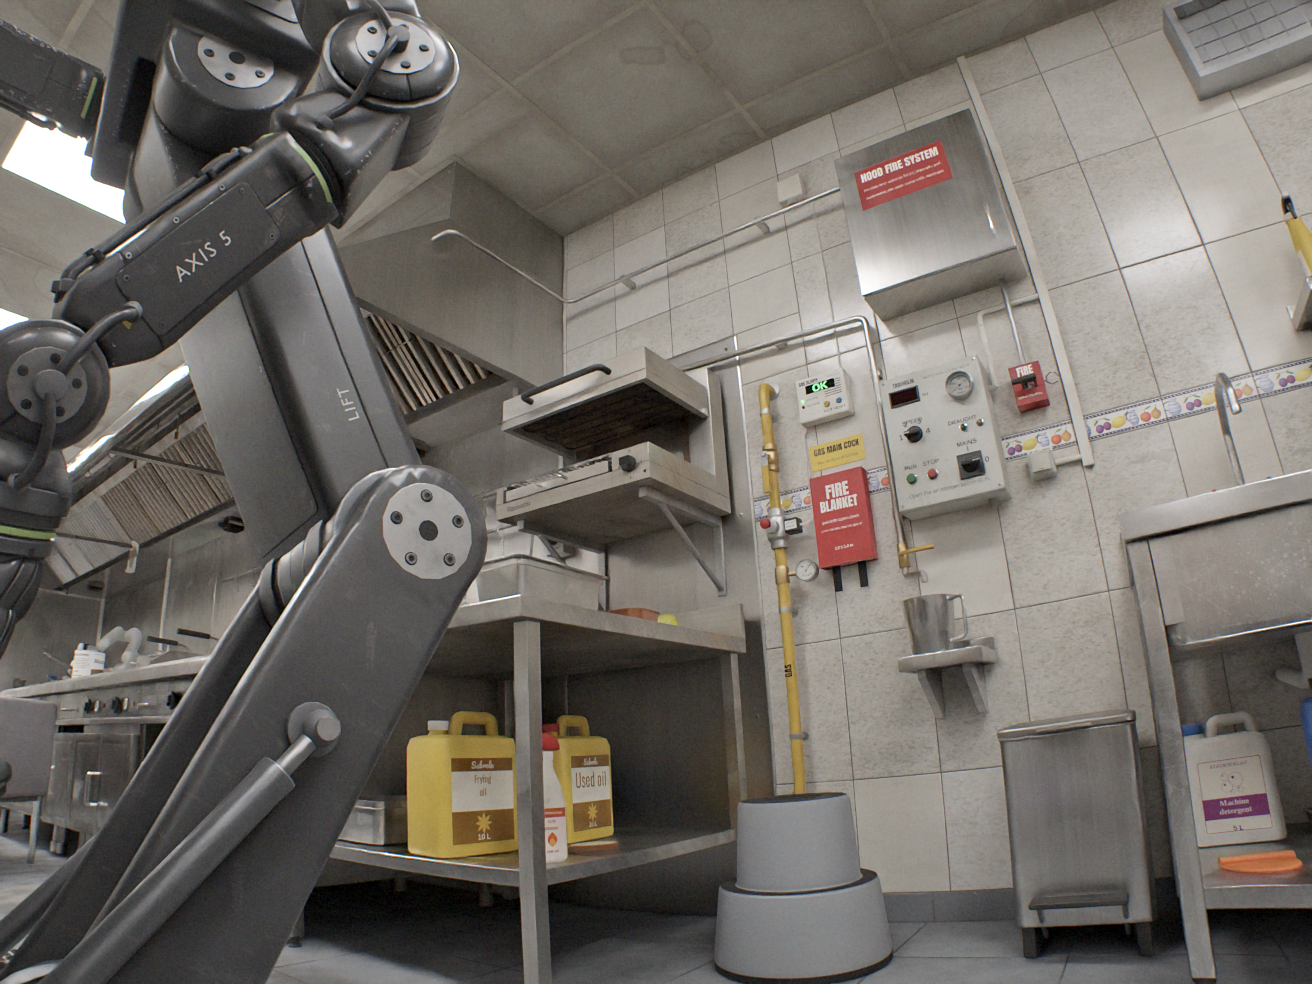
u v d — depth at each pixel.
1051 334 2.045
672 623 2.180
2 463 0.301
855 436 2.347
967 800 1.892
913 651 1.943
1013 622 1.948
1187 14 1.941
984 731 1.917
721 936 1.605
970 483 1.986
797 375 2.520
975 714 1.943
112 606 6.195
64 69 0.686
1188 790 1.100
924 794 1.961
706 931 2.018
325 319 0.558
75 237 2.931
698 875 2.265
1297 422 1.631
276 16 0.547
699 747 2.382
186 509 4.448
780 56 2.448
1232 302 1.782
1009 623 1.954
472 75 2.449
